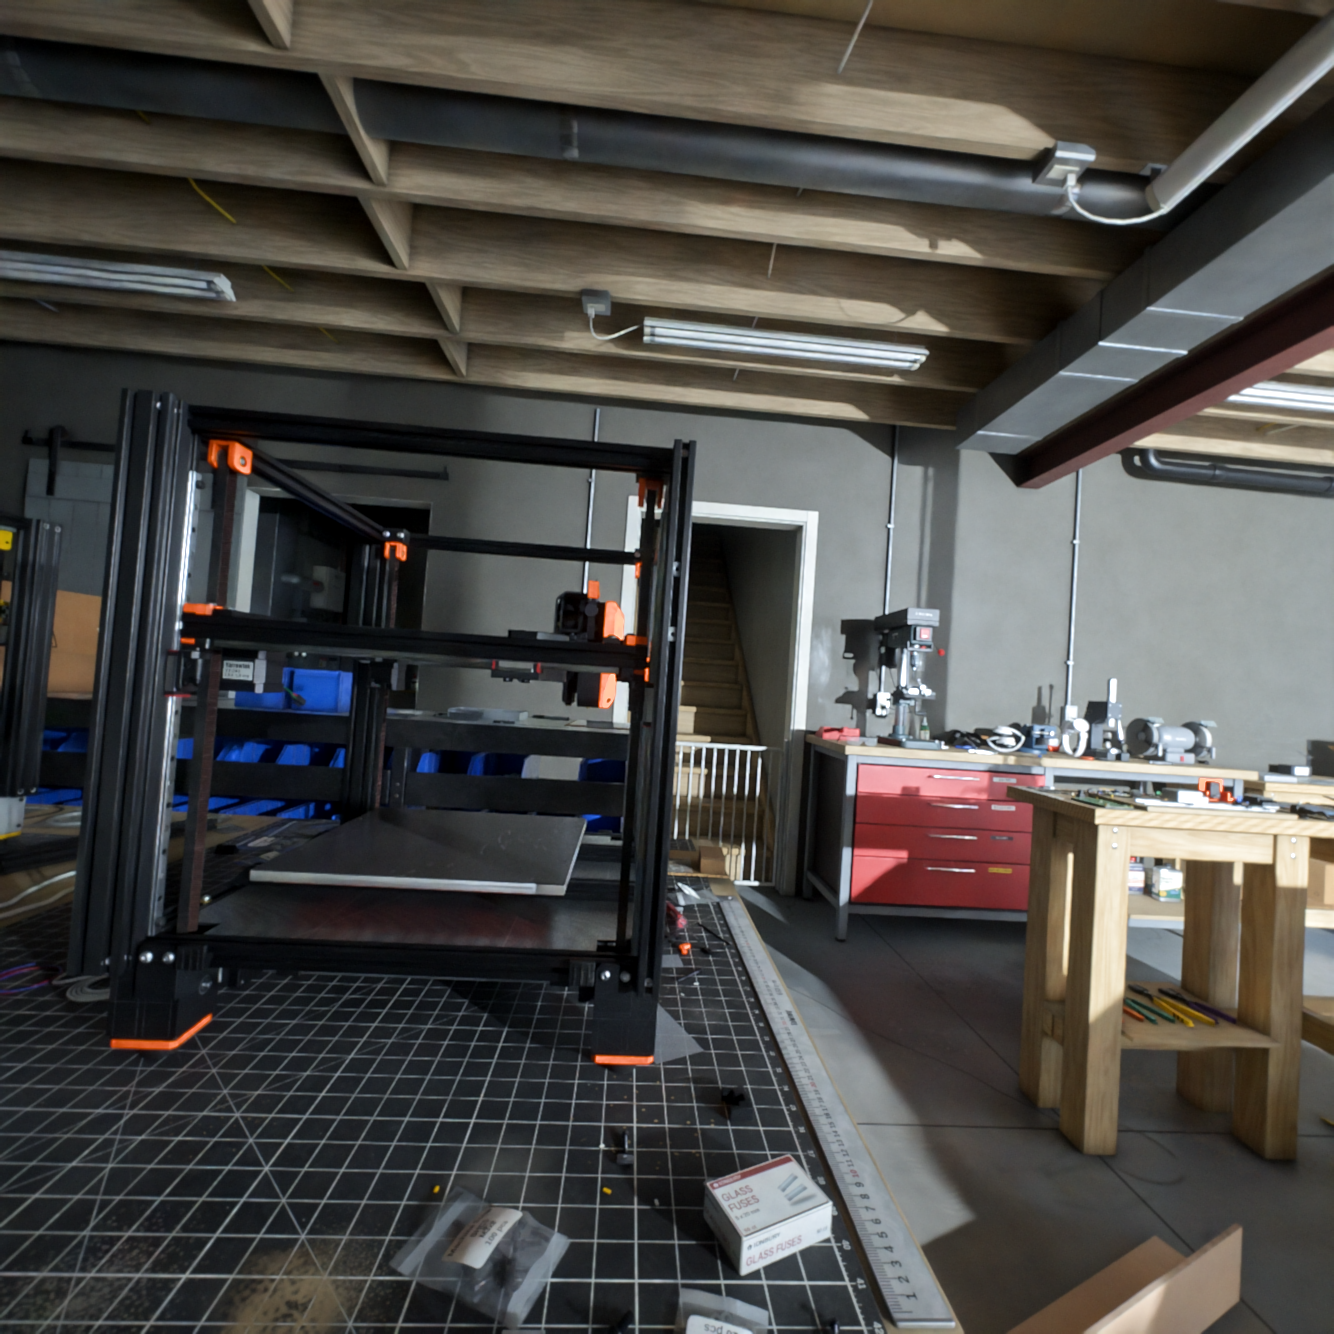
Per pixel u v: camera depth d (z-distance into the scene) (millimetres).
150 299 2665
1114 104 1650
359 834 743
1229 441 3387
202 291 2514
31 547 1050
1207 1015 1643
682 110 1596
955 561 3494
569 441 544
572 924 611
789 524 3465
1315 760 3598
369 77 1564
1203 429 3379
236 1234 369
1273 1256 1282
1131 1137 1618
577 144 1760
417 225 2338
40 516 3152
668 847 521
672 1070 556
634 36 1575
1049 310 2483
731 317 2818
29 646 1045
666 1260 371
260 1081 505
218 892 631
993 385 2776
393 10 1539
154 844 520
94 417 3230
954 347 2880
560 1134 469
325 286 2711
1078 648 3526
